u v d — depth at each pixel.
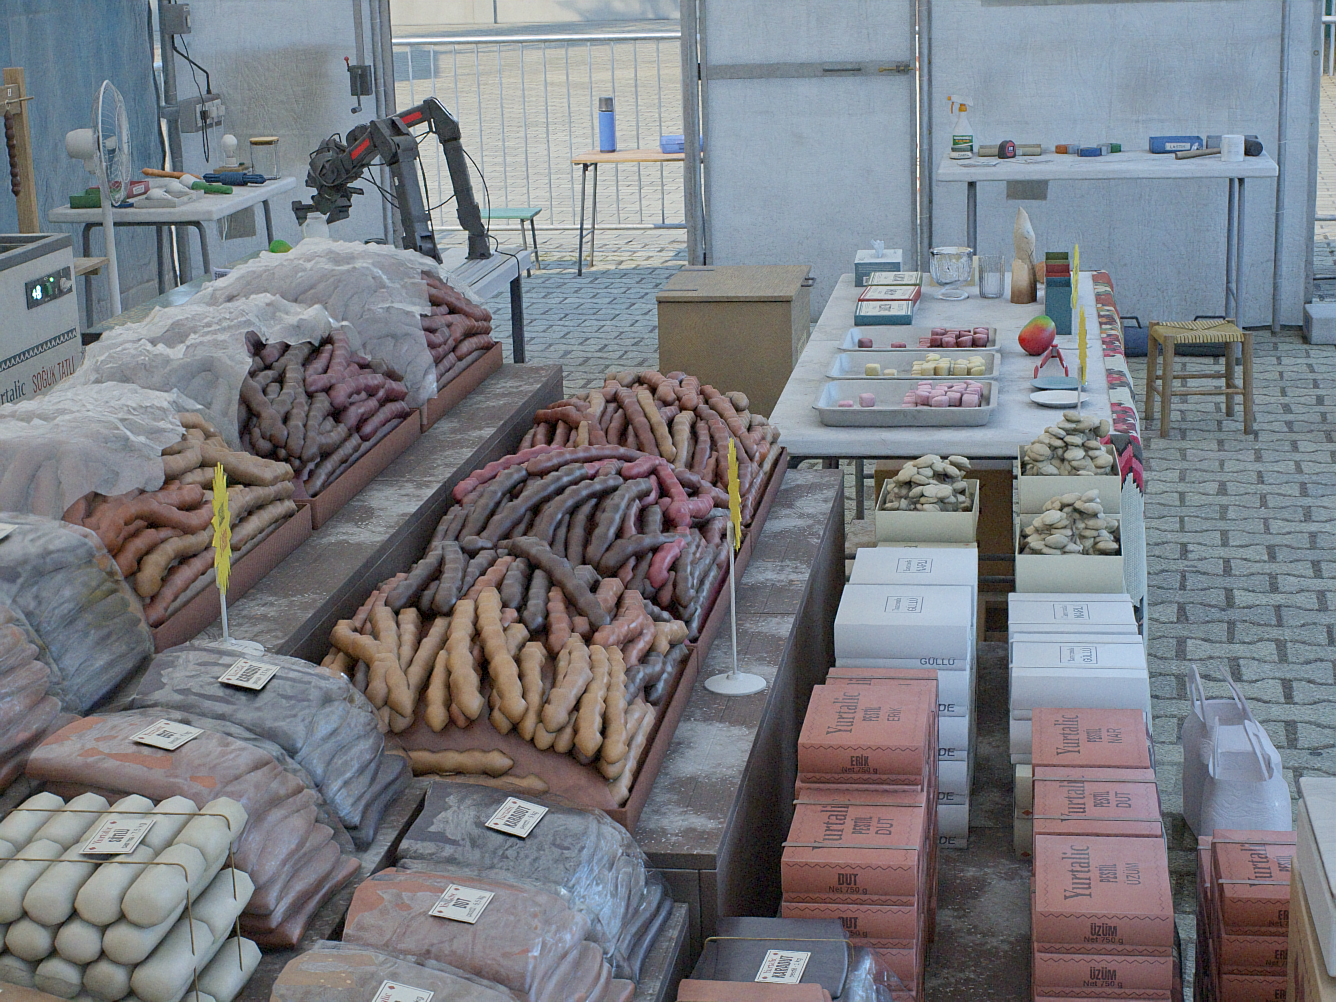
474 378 4.131
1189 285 9.306
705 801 2.752
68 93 8.819
